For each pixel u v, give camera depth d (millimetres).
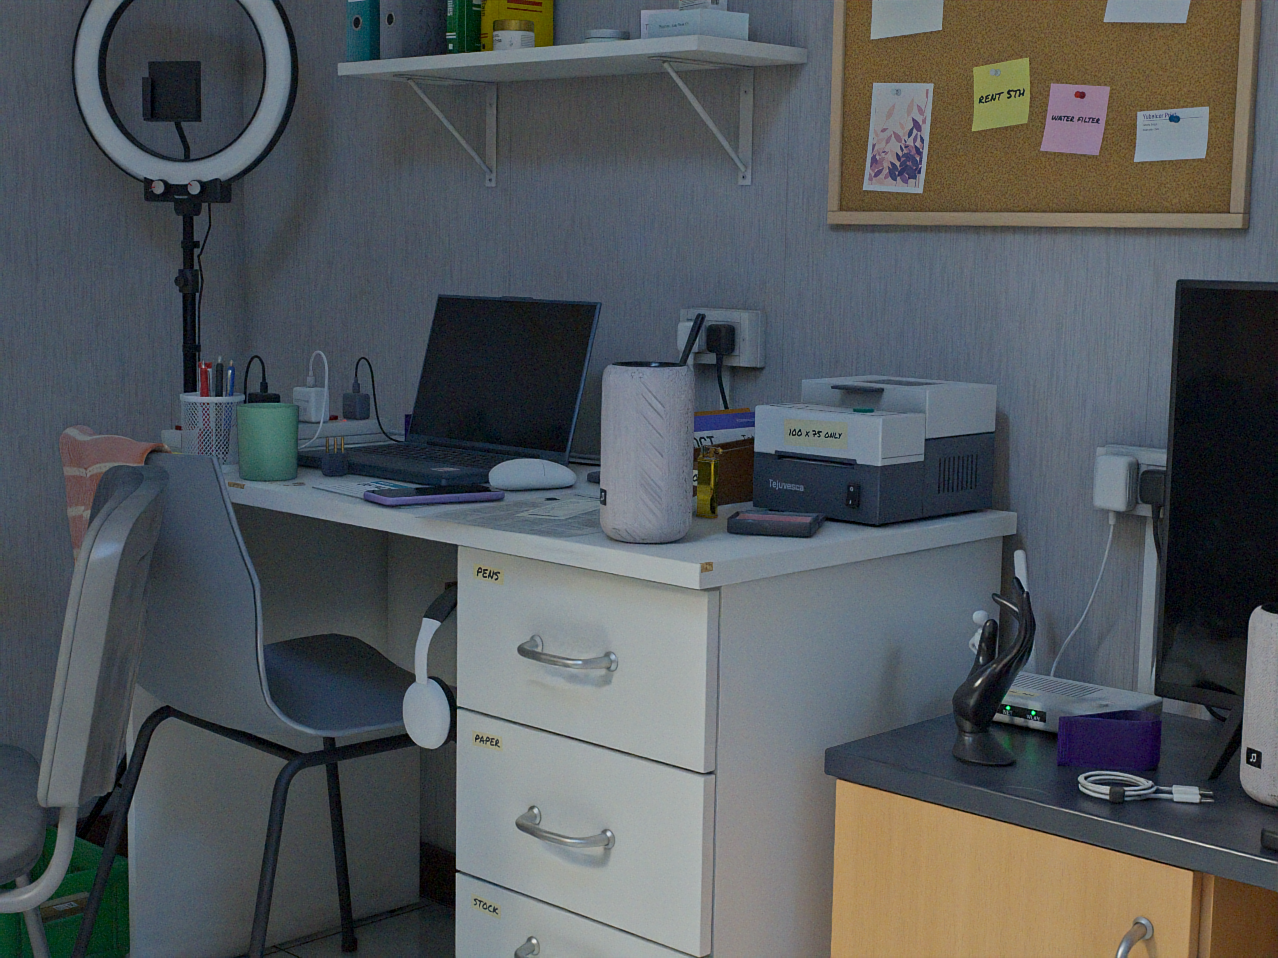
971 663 2233
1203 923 1708
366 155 3085
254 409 2393
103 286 3150
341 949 2880
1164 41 2098
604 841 2006
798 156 2476
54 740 1752
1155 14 2091
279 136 2920
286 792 2308
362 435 2851
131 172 2974
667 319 2658
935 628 2174
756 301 2544
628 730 1982
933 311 2350
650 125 2651
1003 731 2039
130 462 2253
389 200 3054
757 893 1992
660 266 2659
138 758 2542
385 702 2524
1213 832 1701
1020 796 1803
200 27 3230
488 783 2143
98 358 3157
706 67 2539
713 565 1871
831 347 2464
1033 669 2176
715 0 2364
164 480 1949
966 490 2213
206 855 2771
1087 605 2234
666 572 1887
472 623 2139
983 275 2296
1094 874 1759
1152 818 1739
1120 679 2212
